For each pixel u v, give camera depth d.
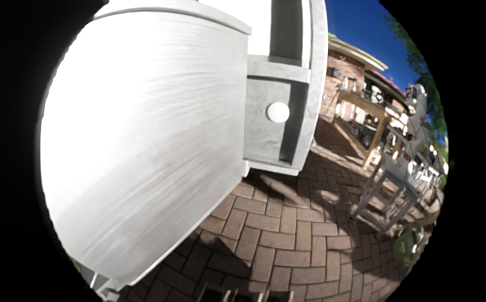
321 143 1.793
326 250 0.565
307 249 0.596
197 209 0.272
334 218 0.764
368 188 0.814
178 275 0.424
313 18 0.165
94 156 0.071
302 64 0.304
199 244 0.624
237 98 0.273
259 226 0.761
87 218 0.055
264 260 0.563
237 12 0.242
